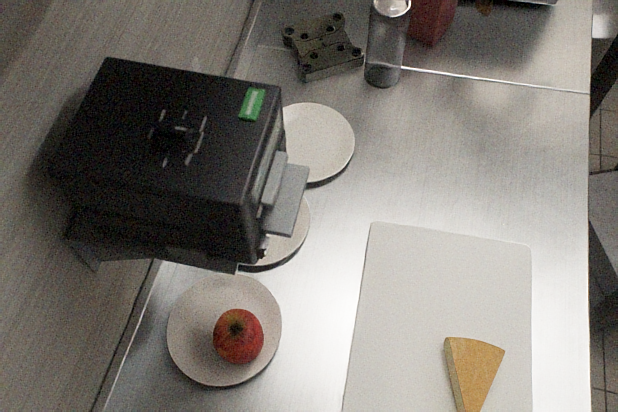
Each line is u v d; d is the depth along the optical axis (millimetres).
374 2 938
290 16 1170
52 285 608
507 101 1050
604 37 1798
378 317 842
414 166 988
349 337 847
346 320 859
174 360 819
